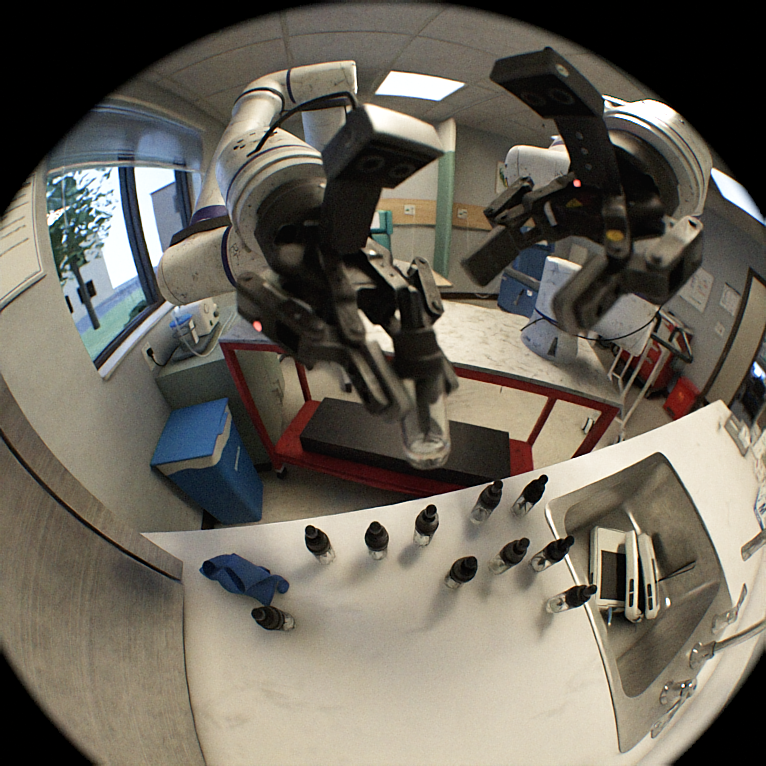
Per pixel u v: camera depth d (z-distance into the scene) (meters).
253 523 1.277
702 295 1.083
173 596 0.227
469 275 0.134
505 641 0.233
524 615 0.251
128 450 0.709
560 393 0.624
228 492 1.035
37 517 0.073
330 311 0.127
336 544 0.327
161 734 0.074
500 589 0.278
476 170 2.015
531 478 0.385
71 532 0.109
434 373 0.120
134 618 0.148
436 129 1.592
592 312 0.078
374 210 0.118
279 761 0.125
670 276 0.058
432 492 1.158
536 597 0.264
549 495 0.362
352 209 0.111
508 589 0.277
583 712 0.137
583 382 0.622
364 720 0.178
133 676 0.101
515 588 0.276
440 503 0.365
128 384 0.729
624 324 0.466
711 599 0.157
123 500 0.635
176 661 0.173
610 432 1.664
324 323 0.116
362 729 0.169
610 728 0.098
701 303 1.138
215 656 0.212
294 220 0.119
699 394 1.454
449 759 0.134
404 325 0.117
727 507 0.262
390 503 1.366
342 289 0.121
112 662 0.088
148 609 0.175
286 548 0.321
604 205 0.065
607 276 0.071
